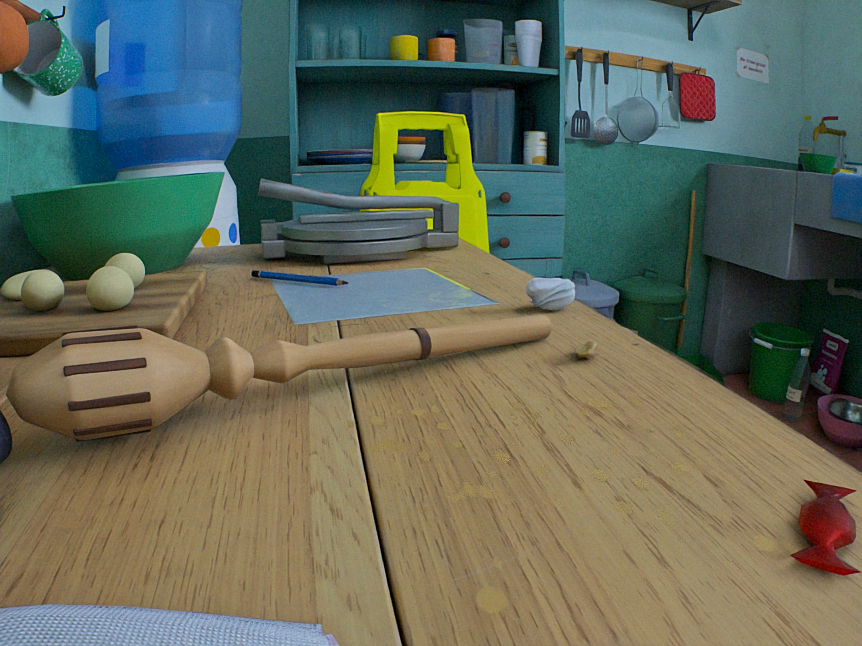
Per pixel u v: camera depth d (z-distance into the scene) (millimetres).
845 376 1985
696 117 1963
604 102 1929
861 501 170
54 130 729
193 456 223
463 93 1826
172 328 372
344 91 1755
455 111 1840
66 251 535
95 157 916
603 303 1791
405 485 207
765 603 131
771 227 1732
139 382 214
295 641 123
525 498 197
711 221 2076
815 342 2170
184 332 392
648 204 2073
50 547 155
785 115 2083
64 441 227
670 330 1895
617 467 215
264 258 663
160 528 174
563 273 2086
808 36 1960
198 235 644
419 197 721
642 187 2048
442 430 250
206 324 412
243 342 371
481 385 300
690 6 1828
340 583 154
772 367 1905
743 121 2053
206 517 182
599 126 1901
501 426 253
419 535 177
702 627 127
